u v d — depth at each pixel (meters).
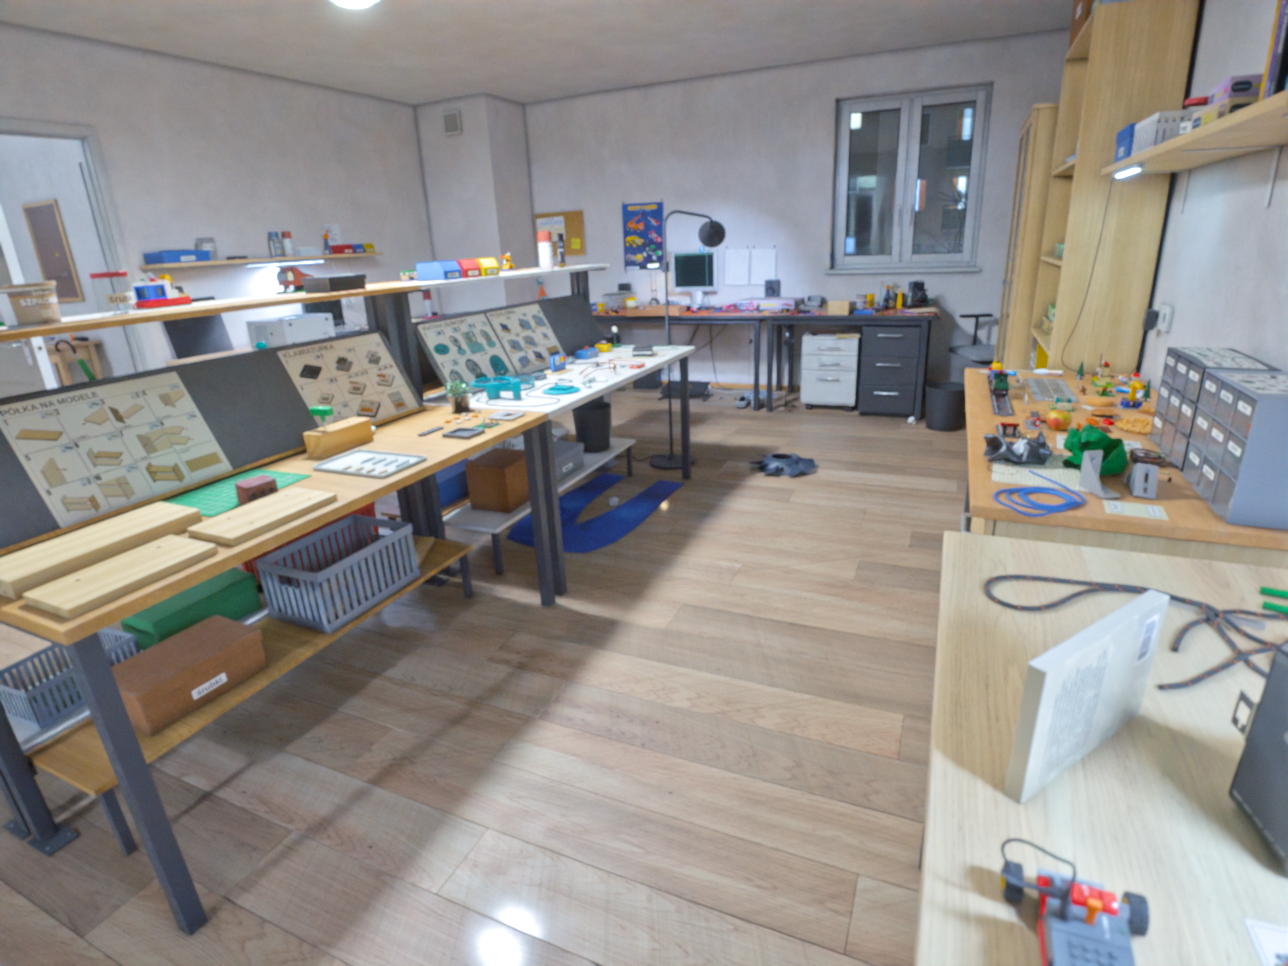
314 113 4.994
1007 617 0.938
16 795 1.520
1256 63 1.690
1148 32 2.190
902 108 5.013
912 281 4.975
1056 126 3.016
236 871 1.480
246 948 1.306
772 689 2.019
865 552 2.857
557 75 5.149
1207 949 0.487
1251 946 0.486
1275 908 0.513
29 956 1.293
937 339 5.344
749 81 5.287
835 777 1.674
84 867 1.497
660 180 5.829
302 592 2.004
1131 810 0.614
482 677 2.143
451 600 2.628
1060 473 1.522
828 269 5.509
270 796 1.692
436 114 5.834
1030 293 3.275
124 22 3.428
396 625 2.467
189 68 4.135
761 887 1.395
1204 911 0.516
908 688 1.990
